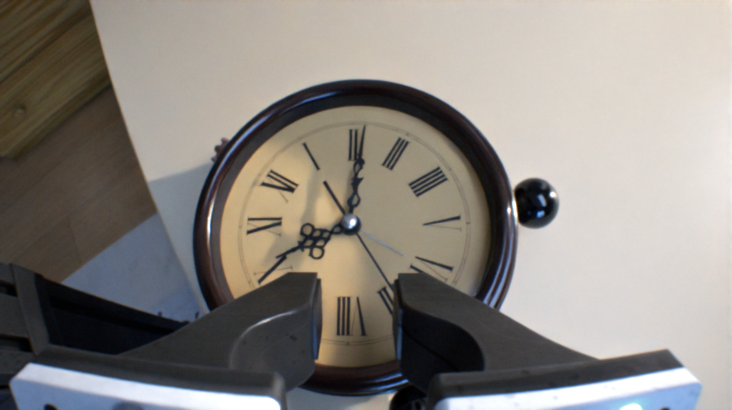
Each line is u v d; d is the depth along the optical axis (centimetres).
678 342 17.9
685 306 18.4
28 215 113.4
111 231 108.4
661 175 20.9
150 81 26.1
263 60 25.6
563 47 24.2
